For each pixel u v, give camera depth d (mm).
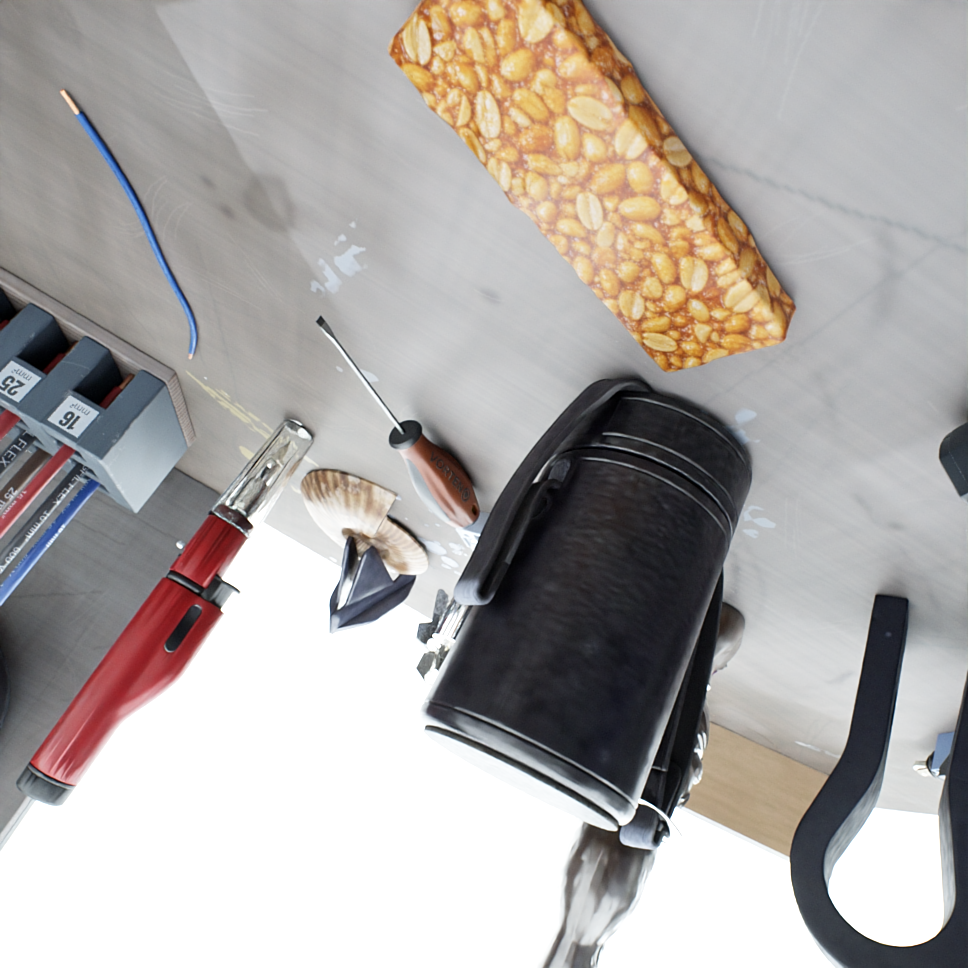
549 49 141
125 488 459
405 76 178
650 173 154
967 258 151
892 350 180
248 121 218
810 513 256
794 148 149
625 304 192
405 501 440
